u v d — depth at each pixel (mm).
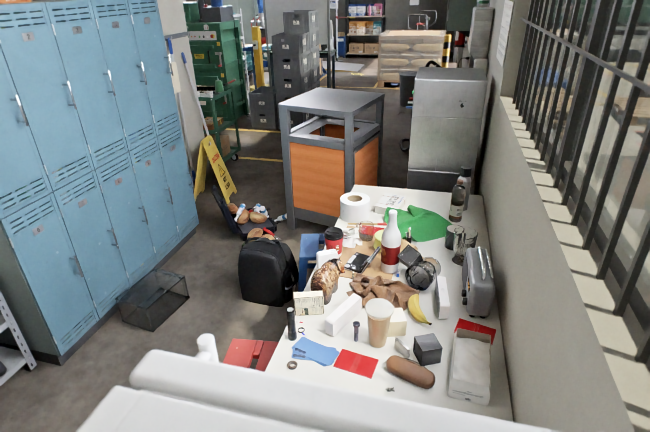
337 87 8505
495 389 1284
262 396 455
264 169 4817
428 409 437
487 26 2908
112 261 2616
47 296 2180
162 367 494
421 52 8047
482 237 2043
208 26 5781
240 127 6275
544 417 939
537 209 1194
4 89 1853
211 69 6067
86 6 2232
